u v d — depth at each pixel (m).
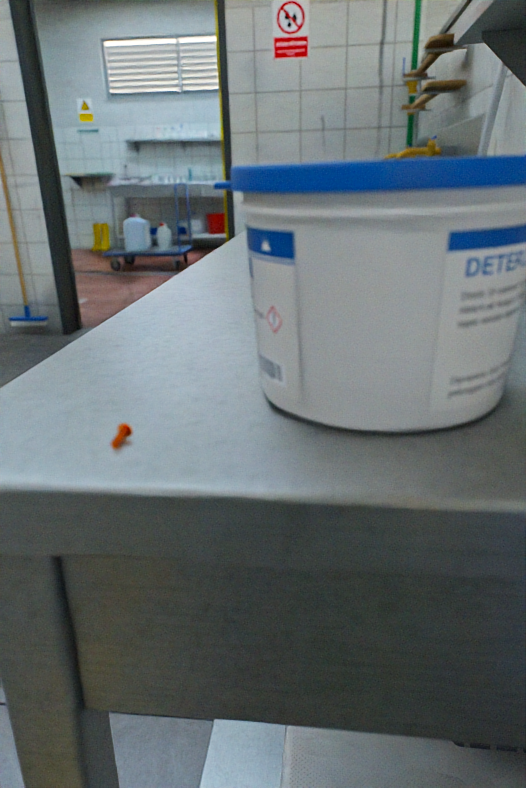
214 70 7.595
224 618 0.296
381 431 0.269
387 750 0.835
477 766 0.813
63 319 3.902
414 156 2.833
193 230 7.991
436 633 0.284
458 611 0.278
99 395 0.328
